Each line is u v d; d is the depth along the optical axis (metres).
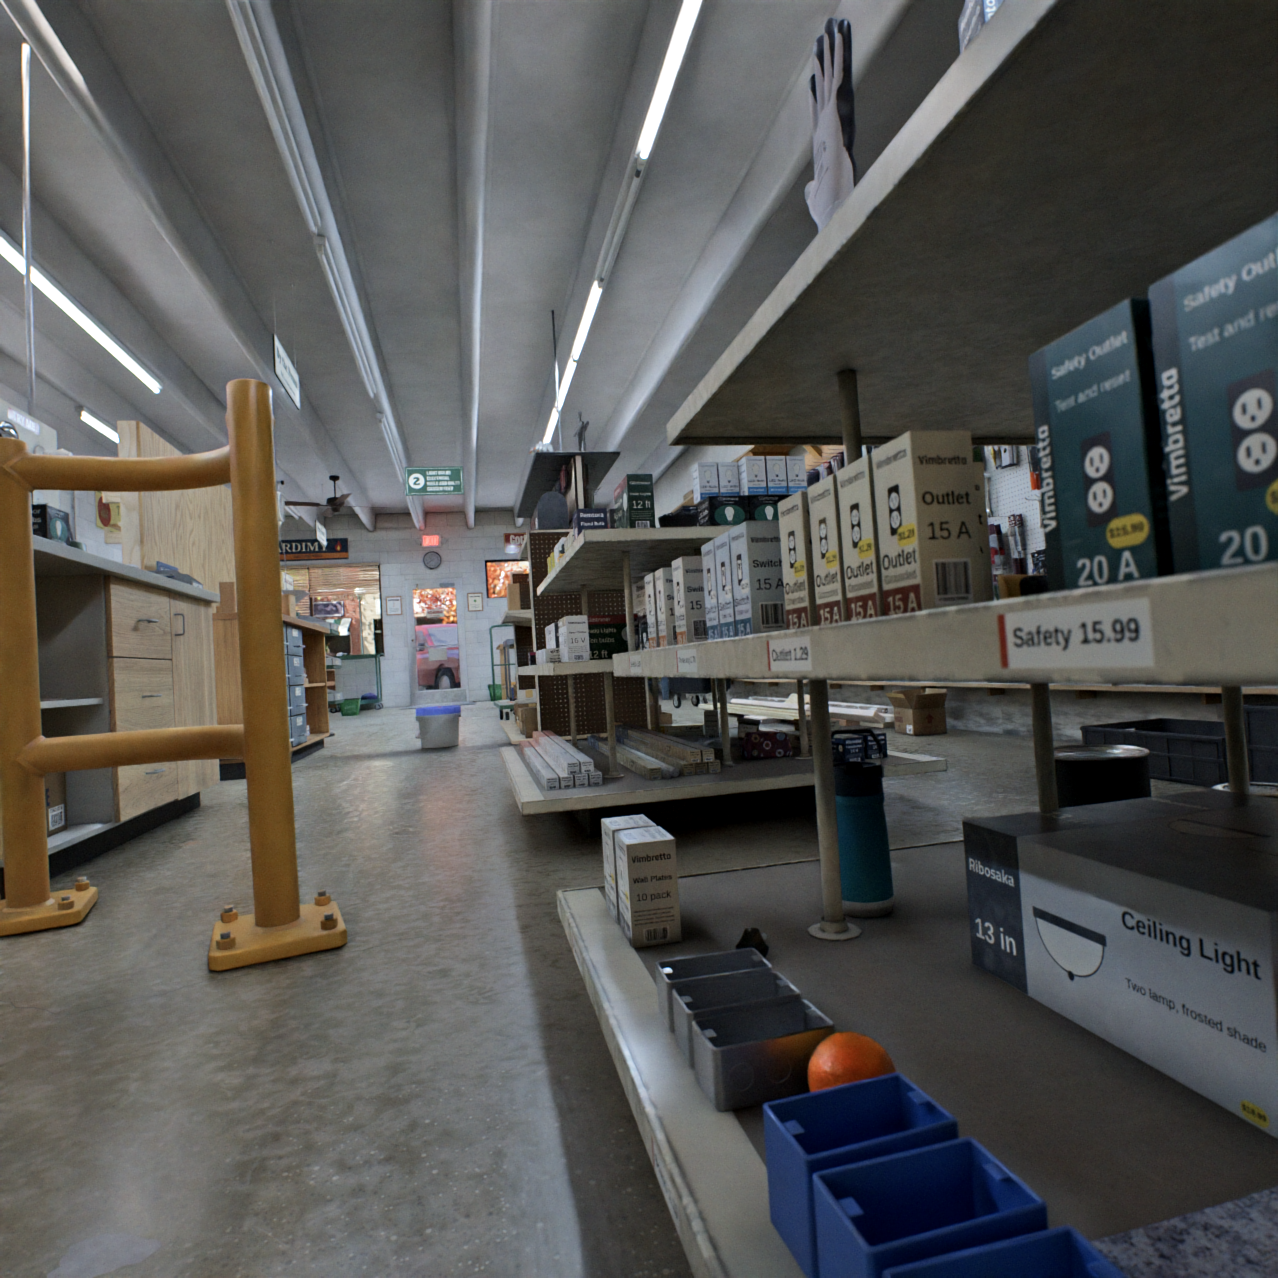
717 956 0.769
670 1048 0.680
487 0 2.932
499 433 9.323
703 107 3.993
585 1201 0.709
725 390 1.019
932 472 0.459
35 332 5.853
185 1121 0.881
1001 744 3.644
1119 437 0.319
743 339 0.879
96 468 1.791
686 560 0.957
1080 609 0.278
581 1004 1.132
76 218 4.557
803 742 2.508
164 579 2.764
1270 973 0.501
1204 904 0.546
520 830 2.409
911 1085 0.474
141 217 4.596
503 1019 1.098
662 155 4.359
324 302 5.800
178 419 8.074
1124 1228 0.435
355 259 5.172
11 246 4.199
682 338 6.176
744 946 0.872
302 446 9.296
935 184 0.586
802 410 1.123
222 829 2.728
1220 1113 0.533
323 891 1.603
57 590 2.365
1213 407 0.277
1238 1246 0.412
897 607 0.481
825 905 0.936
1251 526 0.266
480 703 12.792
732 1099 0.579
